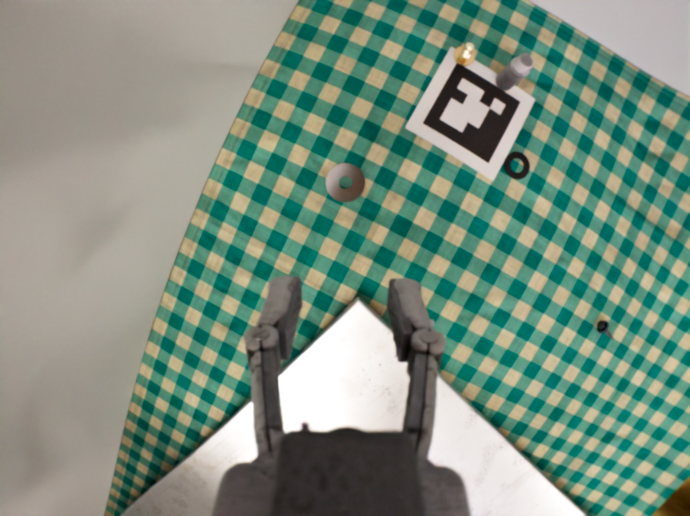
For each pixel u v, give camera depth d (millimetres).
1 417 163
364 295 313
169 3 152
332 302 317
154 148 214
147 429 363
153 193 240
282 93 294
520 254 293
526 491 309
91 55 127
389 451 54
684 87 245
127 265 248
